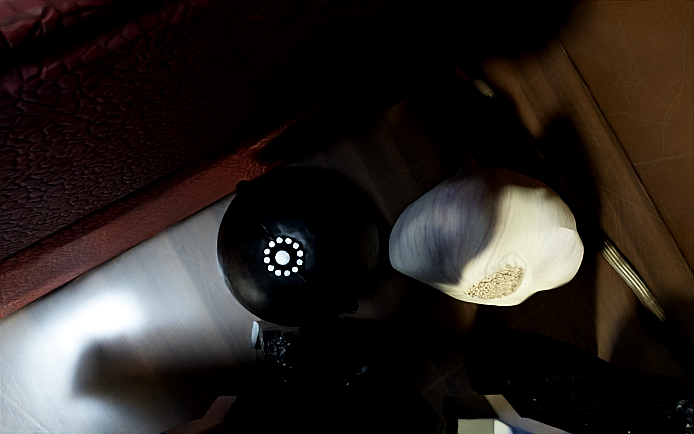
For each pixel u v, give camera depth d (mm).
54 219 84
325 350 131
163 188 110
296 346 138
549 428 100
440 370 198
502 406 113
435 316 201
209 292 181
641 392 137
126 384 170
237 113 86
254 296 113
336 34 76
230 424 108
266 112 96
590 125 234
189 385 175
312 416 121
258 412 112
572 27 230
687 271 236
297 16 61
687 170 215
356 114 160
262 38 62
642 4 195
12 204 66
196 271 181
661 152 222
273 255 105
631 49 209
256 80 75
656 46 199
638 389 138
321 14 65
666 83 203
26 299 140
